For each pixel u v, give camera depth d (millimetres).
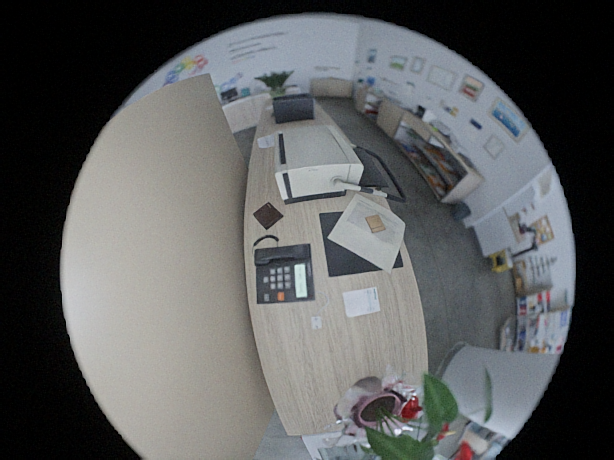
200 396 176
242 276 592
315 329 480
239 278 560
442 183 1688
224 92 1099
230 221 525
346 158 422
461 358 1017
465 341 1281
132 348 74
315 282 518
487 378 89
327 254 538
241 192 644
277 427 1050
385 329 480
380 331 479
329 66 1681
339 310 496
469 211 1480
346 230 561
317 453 320
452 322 1360
